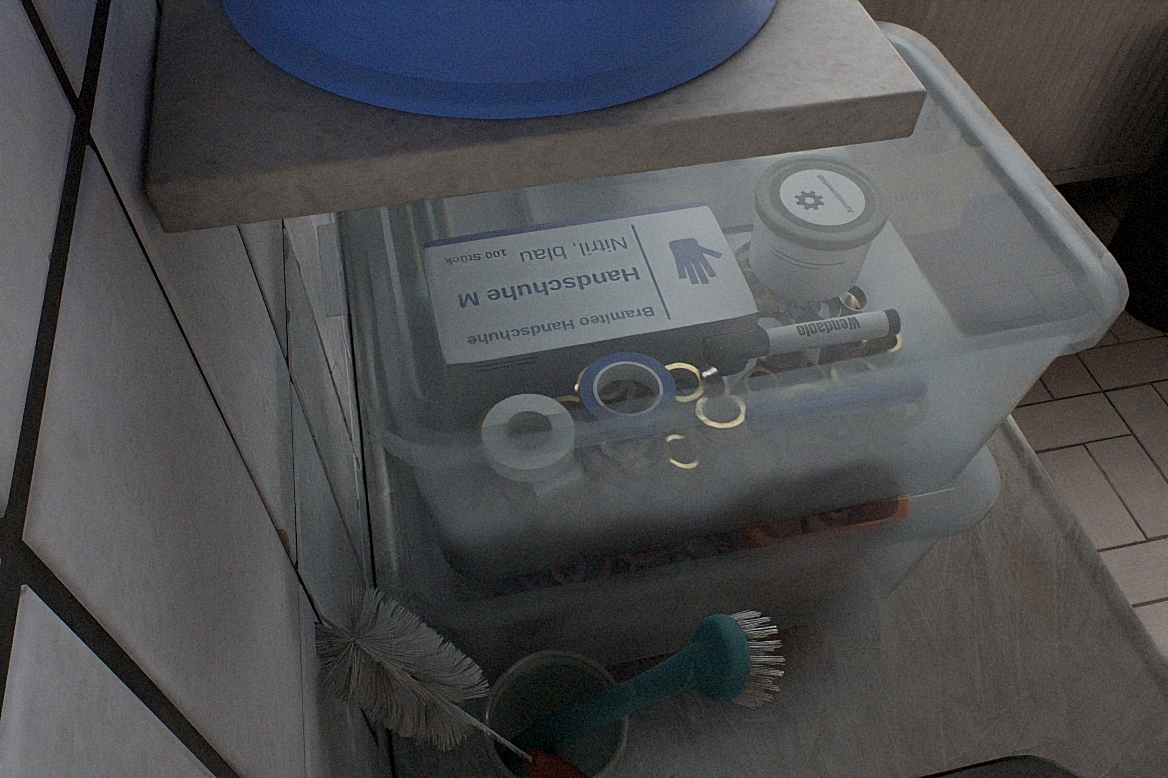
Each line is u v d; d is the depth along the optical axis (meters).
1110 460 2.061
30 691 0.161
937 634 0.745
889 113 0.310
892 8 1.878
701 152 0.306
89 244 0.226
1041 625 0.752
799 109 0.301
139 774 0.203
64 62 0.234
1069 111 2.203
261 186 0.280
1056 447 2.083
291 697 0.373
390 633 0.436
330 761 0.438
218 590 0.291
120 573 0.212
